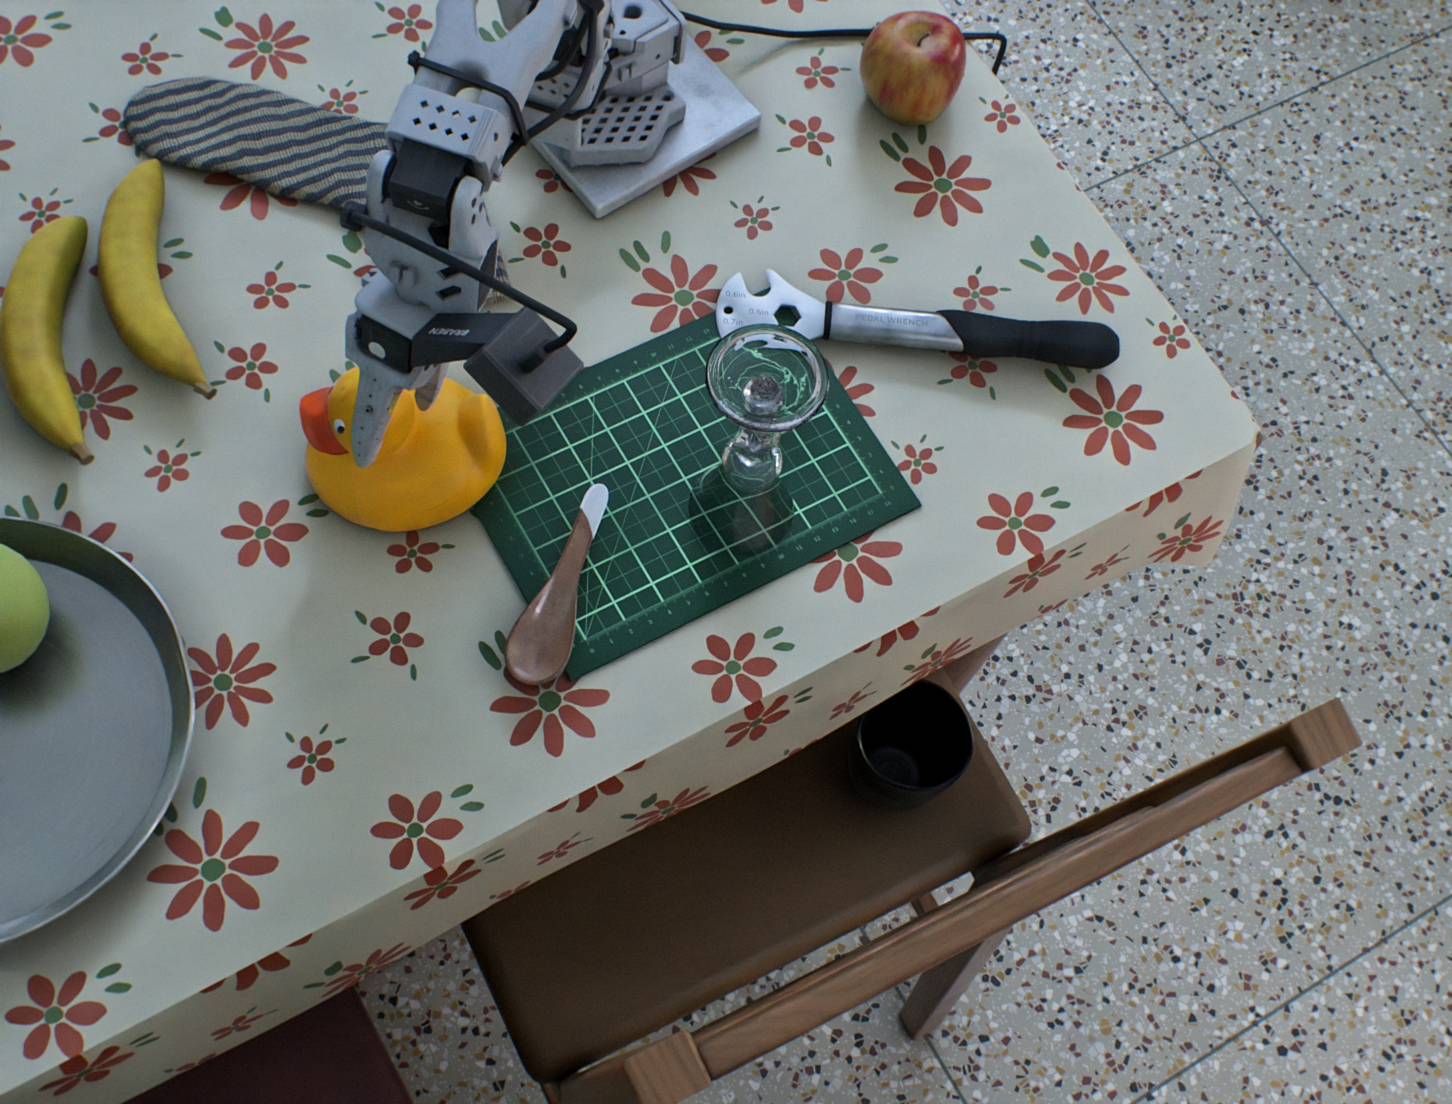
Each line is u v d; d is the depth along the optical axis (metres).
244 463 0.974
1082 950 1.677
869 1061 1.611
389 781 0.905
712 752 0.961
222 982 0.854
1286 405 1.973
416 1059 1.569
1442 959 1.712
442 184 0.795
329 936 0.874
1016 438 1.035
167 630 0.910
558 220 1.067
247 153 1.049
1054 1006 1.651
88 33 1.090
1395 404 1.989
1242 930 1.703
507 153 0.840
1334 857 1.745
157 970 0.852
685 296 1.053
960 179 1.113
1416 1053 1.669
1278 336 2.013
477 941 1.165
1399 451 1.962
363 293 0.848
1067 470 1.029
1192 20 2.209
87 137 1.056
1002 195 1.111
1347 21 2.237
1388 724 1.815
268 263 1.032
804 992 0.721
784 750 1.027
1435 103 2.193
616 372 1.022
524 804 0.907
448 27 0.824
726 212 1.083
